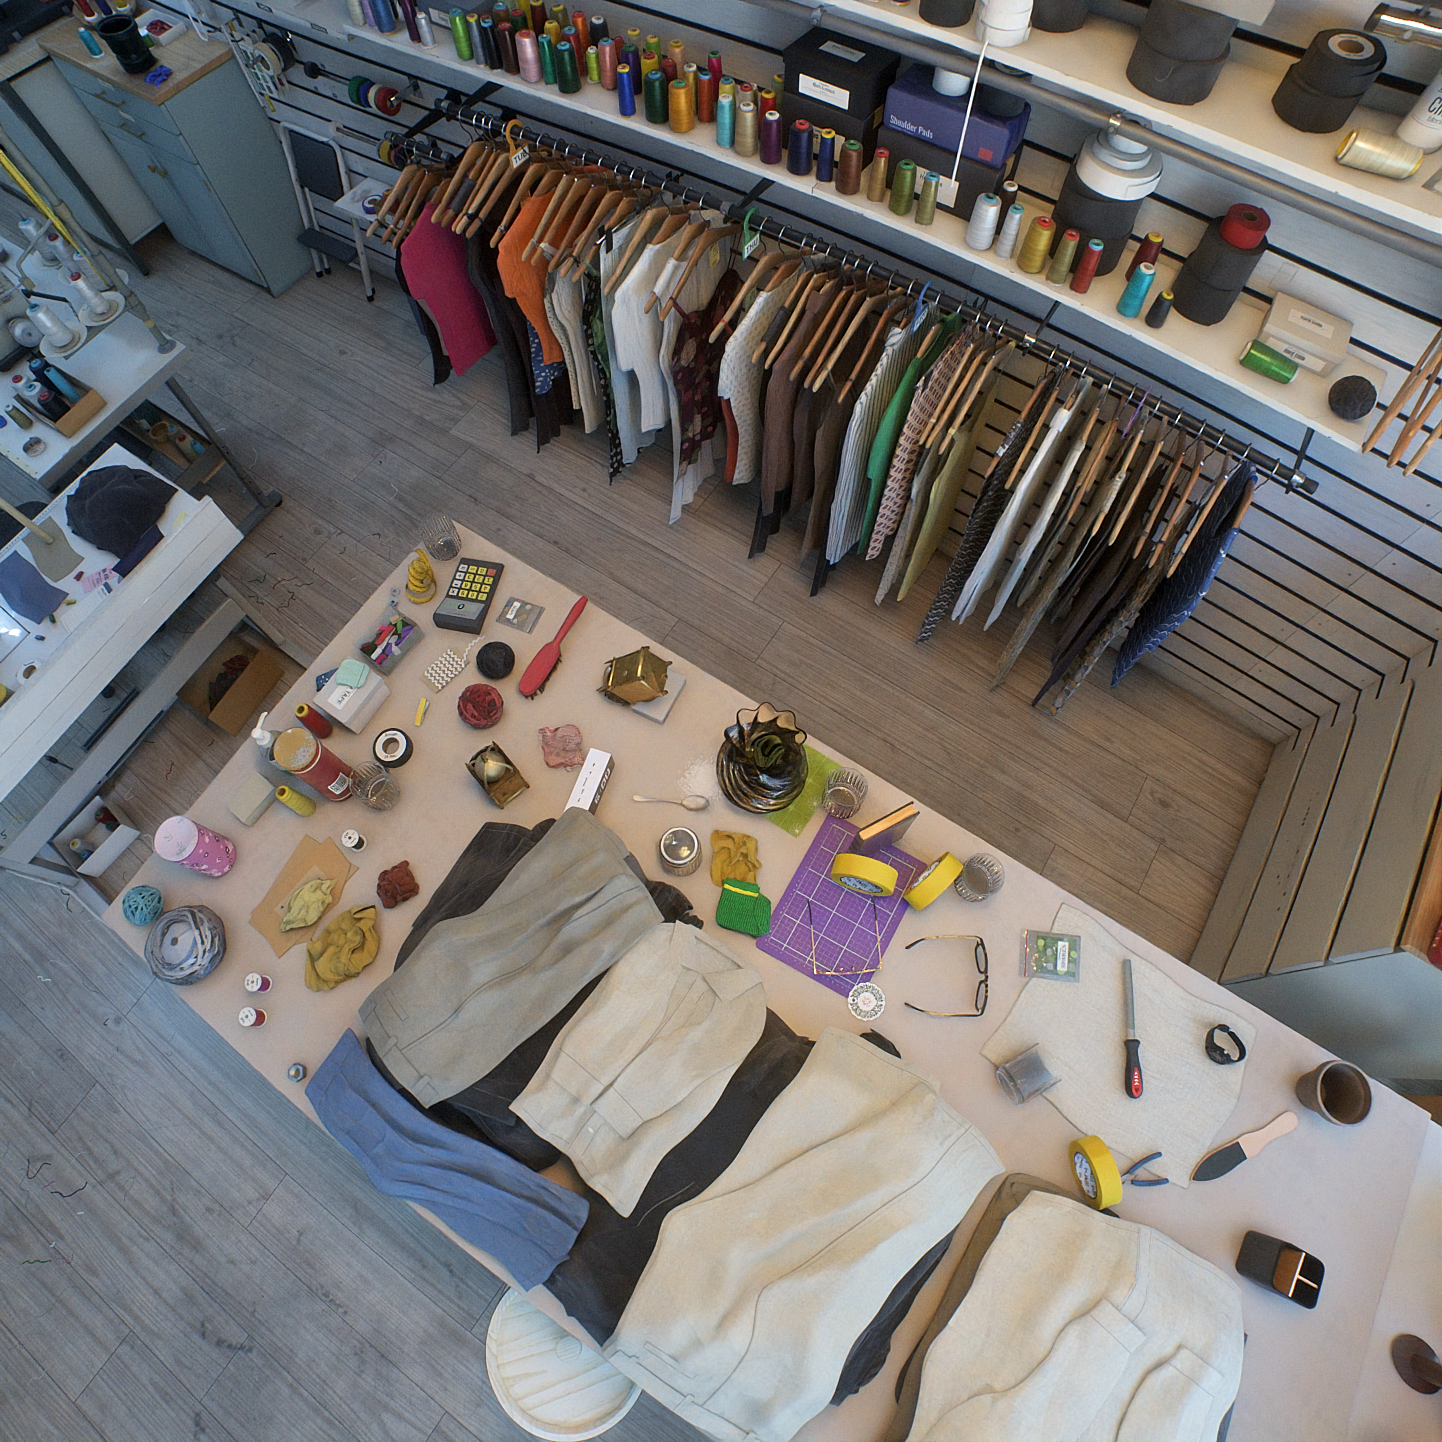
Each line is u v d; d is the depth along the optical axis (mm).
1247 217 1388
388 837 1648
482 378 3211
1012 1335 1179
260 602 2828
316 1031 1500
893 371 1910
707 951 1480
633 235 2016
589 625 1828
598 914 1379
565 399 2889
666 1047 1316
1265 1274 1236
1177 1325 1149
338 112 2720
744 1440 1176
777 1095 1326
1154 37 1159
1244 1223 1343
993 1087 1452
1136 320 1540
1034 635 2740
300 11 2177
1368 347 1498
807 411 2070
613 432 2679
